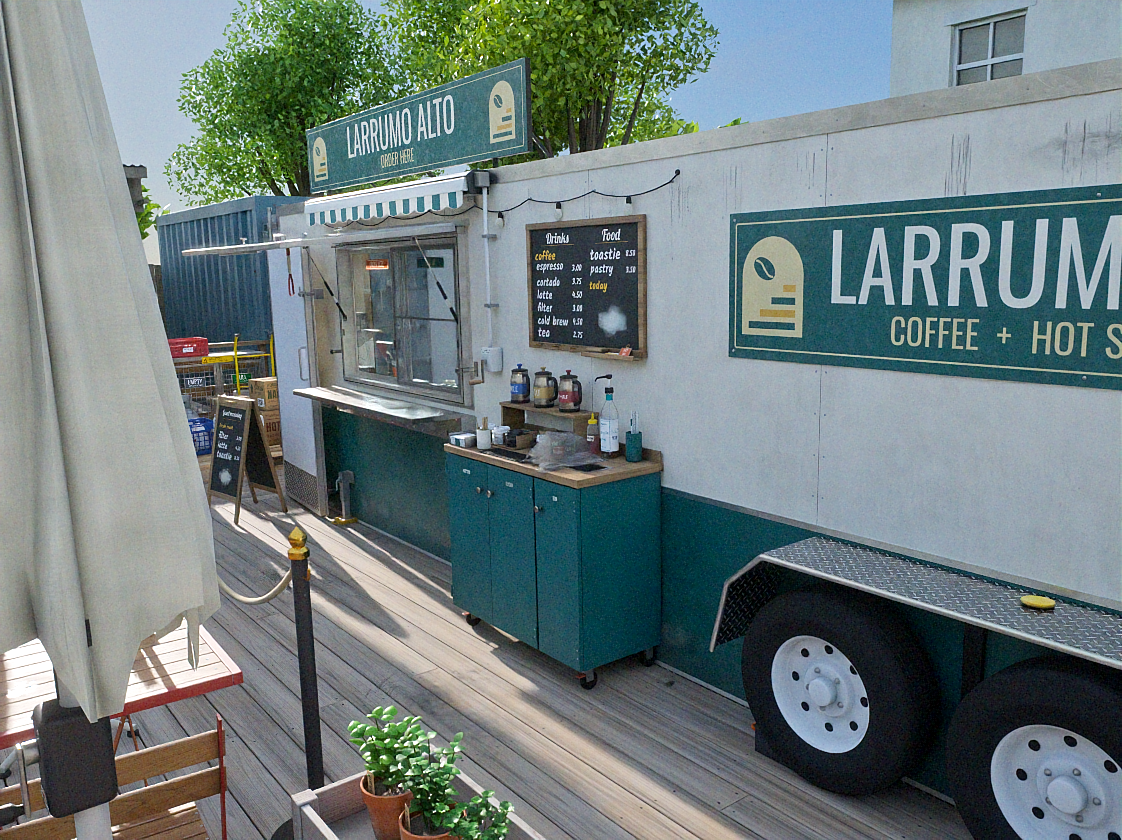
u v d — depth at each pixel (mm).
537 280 4267
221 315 11086
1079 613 2433
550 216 4151
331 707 3628
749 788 3004
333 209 5645
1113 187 2297
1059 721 2321
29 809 1328
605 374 3982
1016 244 2505
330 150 5975
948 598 2561
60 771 1318
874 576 2752
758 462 3351
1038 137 2432
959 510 2746
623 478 3624
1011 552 2634
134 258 1305
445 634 4324
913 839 2721
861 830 2770
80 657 1177
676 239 3539
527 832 1793
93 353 1206
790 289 3129
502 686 3775
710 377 3488
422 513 5509
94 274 1197
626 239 3745
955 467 2738
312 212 5900
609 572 3656
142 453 1239
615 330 3871
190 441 1366
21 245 1143
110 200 1275
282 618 4572
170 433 1340
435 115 4891
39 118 1151
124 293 1208
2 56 1119
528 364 4435
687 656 3788
